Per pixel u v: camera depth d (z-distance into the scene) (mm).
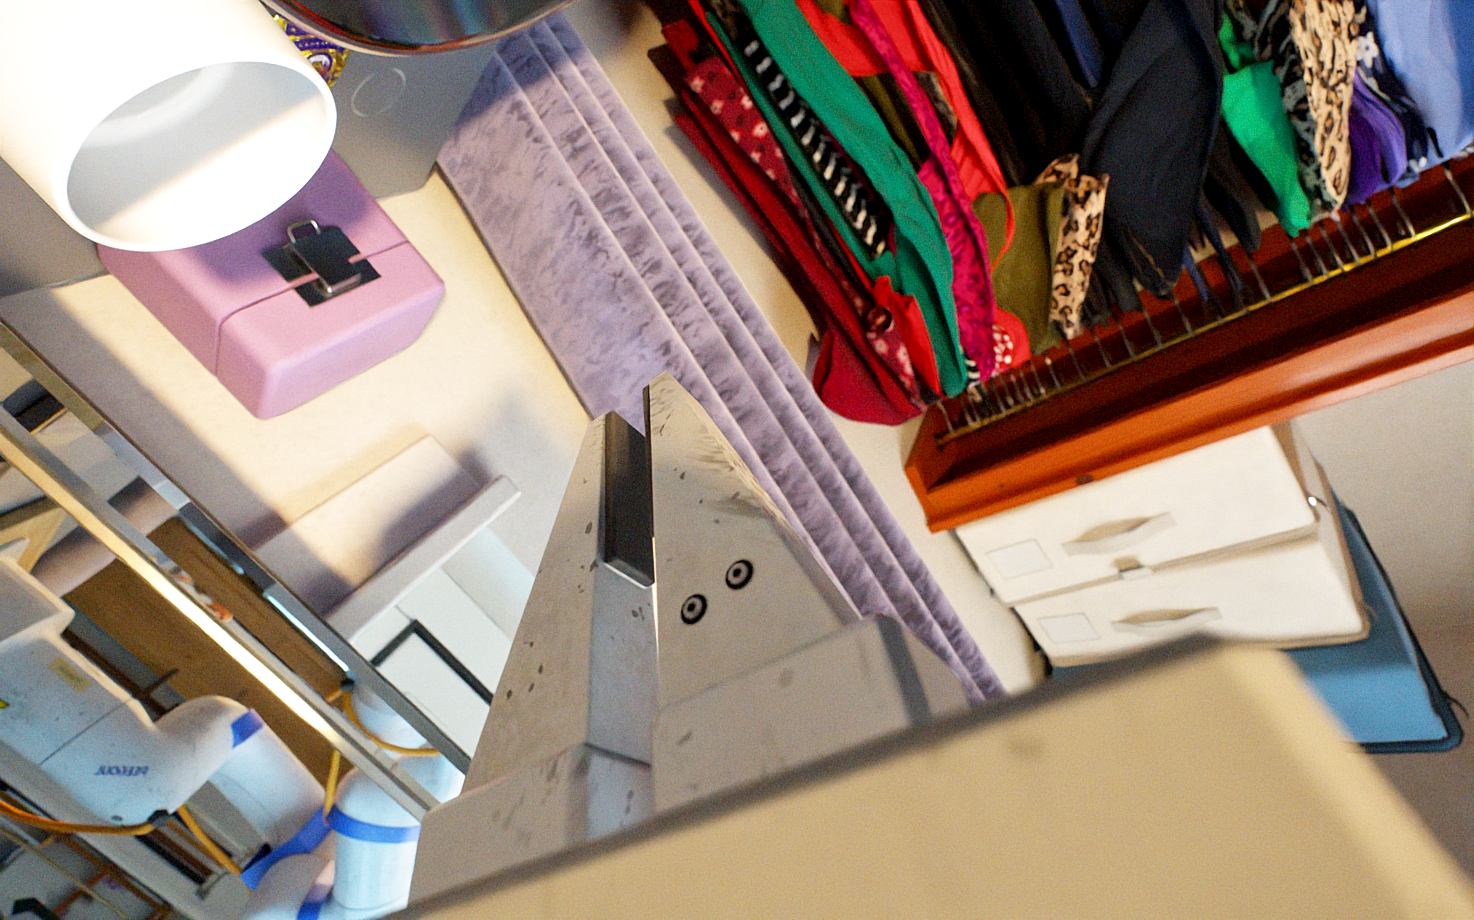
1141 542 911
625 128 546
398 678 539
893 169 724
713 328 540
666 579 74
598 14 909
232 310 333
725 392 537
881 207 823
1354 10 560
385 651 535
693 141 822
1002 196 718
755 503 71
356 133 433
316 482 442
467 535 475
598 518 90
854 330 867
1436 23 532
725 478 77
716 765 54
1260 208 1036
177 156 208
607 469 98
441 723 549
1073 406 1086
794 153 813
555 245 507
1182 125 624
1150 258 708
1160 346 920
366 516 446
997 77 873
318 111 200
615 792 66
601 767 66
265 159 215
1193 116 615
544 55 501
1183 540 905
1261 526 855
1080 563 989
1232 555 887
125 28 143
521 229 522
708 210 937
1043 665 1234
